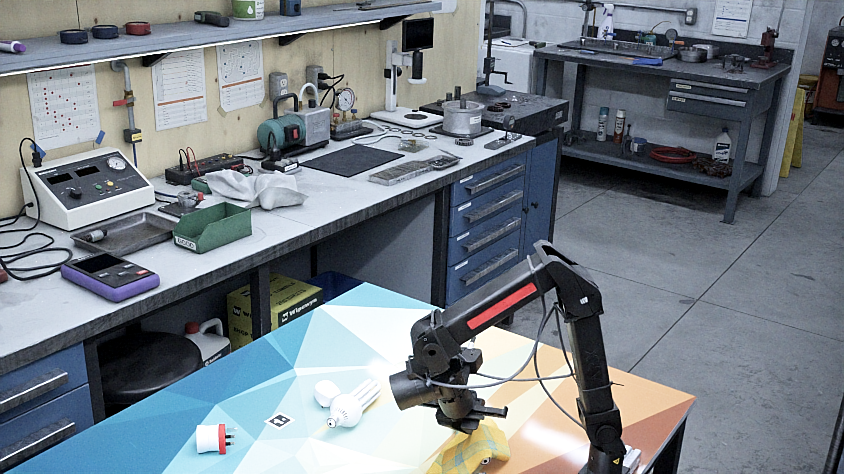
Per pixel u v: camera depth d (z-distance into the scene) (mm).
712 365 3476
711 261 4509
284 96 2987
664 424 1675
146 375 2121
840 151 6709
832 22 7775
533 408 1713
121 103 2517
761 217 5186
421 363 1323
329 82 3380
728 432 3033
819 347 3651
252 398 1713
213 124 2936
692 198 5485
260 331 2367
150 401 1691
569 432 1639
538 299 4005
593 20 5689
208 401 1698
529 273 1287
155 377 2114
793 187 5777
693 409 3165
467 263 3223
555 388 1786
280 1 2911
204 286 2096
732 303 4033
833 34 7184
